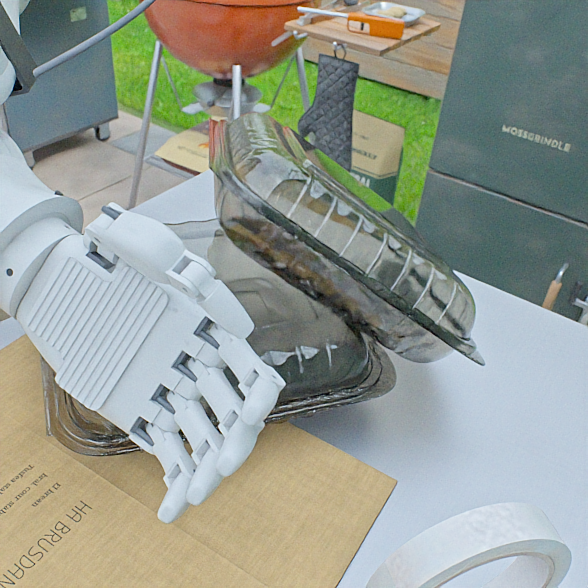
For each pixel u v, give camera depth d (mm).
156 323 302
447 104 1480
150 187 2517
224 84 2046
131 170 2616
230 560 355
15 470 390
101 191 2463
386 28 1617
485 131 1458
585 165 1365
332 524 377
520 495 409
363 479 404
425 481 412
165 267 269
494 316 554
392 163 1957
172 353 305
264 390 257
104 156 2696
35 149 2476
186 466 293
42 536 357
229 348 297
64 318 308
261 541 365
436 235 1666
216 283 274
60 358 312
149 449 316
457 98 1460
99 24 2488
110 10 4377
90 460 400
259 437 424
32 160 2517
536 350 523
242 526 372
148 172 2614
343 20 1738
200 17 1714
